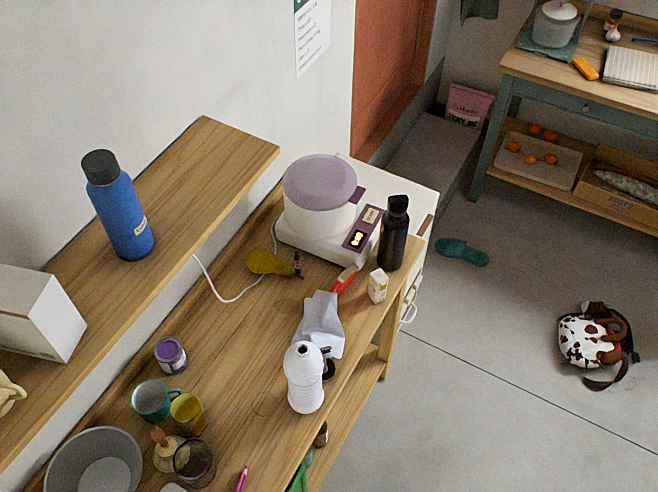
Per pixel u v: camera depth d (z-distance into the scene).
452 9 2.750
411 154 2.825
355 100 2.306
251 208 1.690
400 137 2.818
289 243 1.653
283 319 1.537
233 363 1.462
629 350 2.391
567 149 2.770
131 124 1.098
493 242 2.761
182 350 1.415
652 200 2.562
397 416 2.258
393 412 2.267
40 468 1.281
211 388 1.422
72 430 1.331
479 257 2.672
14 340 0.895
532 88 2.302
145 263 1.043
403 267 1.637
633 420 2.255
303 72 1.638
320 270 1.630
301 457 1.332
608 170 2.689
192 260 1.505
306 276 1.618
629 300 2.574
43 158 0.946
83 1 0.897
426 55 2.679
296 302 1.568
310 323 1.512
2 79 0.829
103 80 0.994
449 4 2.672
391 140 2.699
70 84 0.936
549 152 2.787
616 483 2.118
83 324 0.954
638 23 2.386
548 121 2.928
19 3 0.807
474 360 2.399
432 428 2.231
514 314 2.529
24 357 0.934
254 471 1.307
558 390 2.324
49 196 0.989
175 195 1.139
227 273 1.623
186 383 1.430
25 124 0.891
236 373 1.446
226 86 1.328
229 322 1.531
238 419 1.377
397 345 2.438
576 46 2.336
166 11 1.062
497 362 2.394
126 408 1.392
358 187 1.531
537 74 2.231
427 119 2.974
